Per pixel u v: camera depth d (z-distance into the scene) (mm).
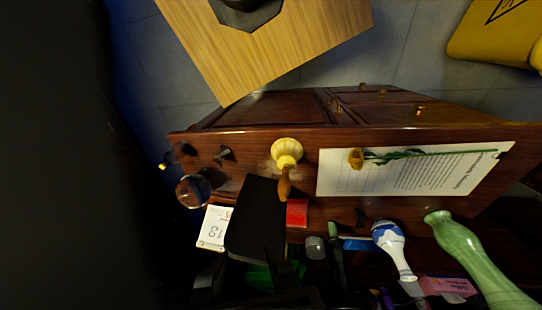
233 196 530
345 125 339
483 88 801
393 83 883
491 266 294
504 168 309
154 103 1249
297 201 484
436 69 799
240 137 387
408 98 535
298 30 357
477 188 351
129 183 1440
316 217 524
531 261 653
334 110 502
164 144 1504
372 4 701
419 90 875
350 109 497
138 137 1510
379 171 373
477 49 592
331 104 560
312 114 497
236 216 332
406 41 757
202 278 154
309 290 142
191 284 2334
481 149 294
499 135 273
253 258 267
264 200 379
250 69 429
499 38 515
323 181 423
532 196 1135
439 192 377
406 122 364
